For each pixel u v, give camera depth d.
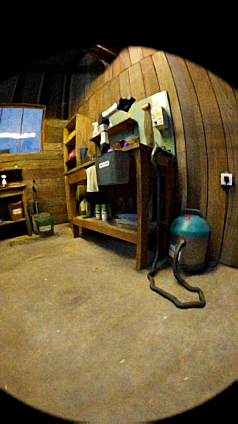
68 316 0.580
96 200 1.927
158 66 0.664
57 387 0.240
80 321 0.554
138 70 0.833
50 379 0.264
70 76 1.853
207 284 0.725
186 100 0.710
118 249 1.381
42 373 0.280
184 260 0.847
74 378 0.286
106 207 1.326
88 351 0.403
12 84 1.160
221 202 0.832
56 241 1.698
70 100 2.025
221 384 0.172
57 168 2.474
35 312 0.579
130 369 0.326
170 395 0.203
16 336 0.411
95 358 0.374
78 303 0.673
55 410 0.154
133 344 0.431
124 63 0.878
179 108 0.795
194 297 0.642
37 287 0.788
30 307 0.608
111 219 1.430
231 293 0.590
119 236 1.086
